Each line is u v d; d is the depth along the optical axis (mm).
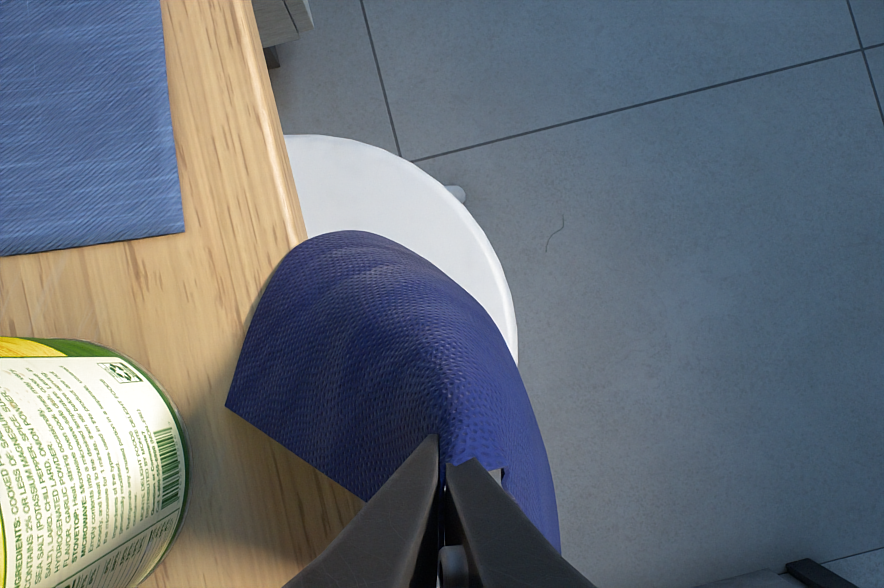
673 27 992
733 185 976
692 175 978
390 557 87
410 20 996
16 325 219
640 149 981
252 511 215
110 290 219
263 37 874
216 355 218
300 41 995
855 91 983
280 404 194
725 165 978
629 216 975
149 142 220
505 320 518
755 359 960
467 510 98
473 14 995
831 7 992
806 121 981
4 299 219
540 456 191
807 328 962
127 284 219
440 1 997
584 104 986
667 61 989
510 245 973
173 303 219
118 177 220
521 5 996
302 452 183
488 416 125
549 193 978
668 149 980
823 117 981
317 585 81
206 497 215
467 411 122
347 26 996
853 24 990
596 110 985
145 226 219
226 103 223
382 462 152
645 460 953
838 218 972
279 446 216
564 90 987
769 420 955
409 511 97
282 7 816
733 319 964
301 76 992
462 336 153
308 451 181
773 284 967
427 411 130
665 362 961
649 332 964
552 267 971
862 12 991
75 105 221
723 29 991
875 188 974
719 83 986
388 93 989
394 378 148
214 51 224
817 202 974
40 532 131
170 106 223
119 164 220
